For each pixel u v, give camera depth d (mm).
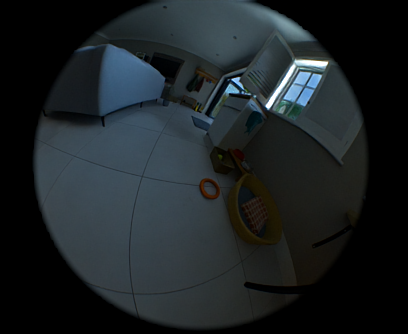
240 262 254
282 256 245
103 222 151
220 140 993
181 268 177
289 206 440
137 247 172
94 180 219
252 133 945
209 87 2802
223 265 230
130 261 112
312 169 323
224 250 303
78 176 151
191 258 229
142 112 987
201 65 2024
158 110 1331
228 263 242
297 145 473
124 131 560
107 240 115
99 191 214
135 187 353
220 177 766
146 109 1136
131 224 228
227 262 247
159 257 184
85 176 186
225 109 1014
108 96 304
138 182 381
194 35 669
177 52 1453
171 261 189
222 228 411
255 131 926
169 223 321
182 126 1221
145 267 123
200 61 1884
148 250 186
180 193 473
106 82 205
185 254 236
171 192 449
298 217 326
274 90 647
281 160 623
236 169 1048
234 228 432
